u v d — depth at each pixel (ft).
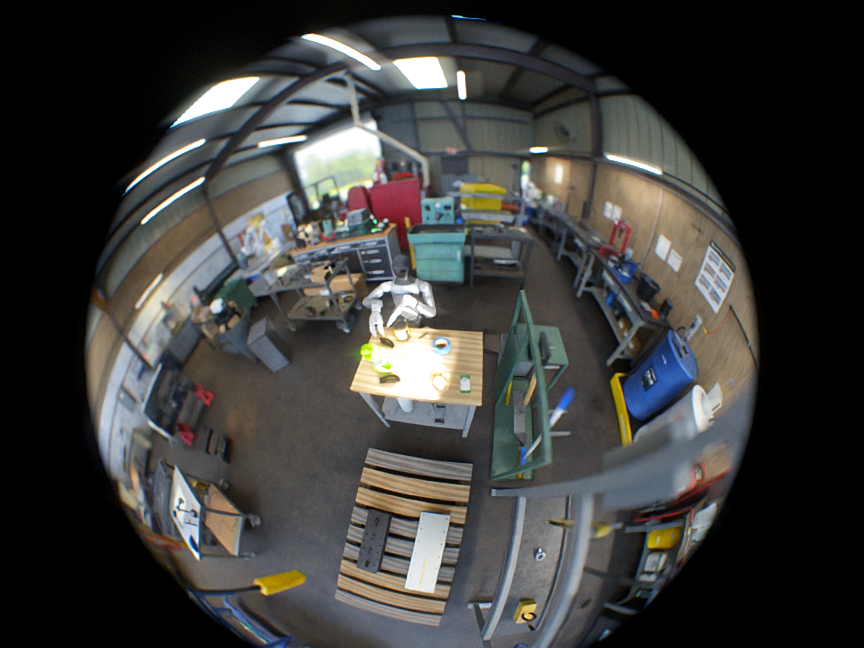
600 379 6.084
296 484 5.100
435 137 15.933
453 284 10.160
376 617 2.162
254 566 2.629
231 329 6.669
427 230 9.203
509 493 3.428
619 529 2.548
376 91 7.966
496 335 8.022
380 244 8.937
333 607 2.247
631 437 4.047
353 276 9.767
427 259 9.326
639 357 5.480
